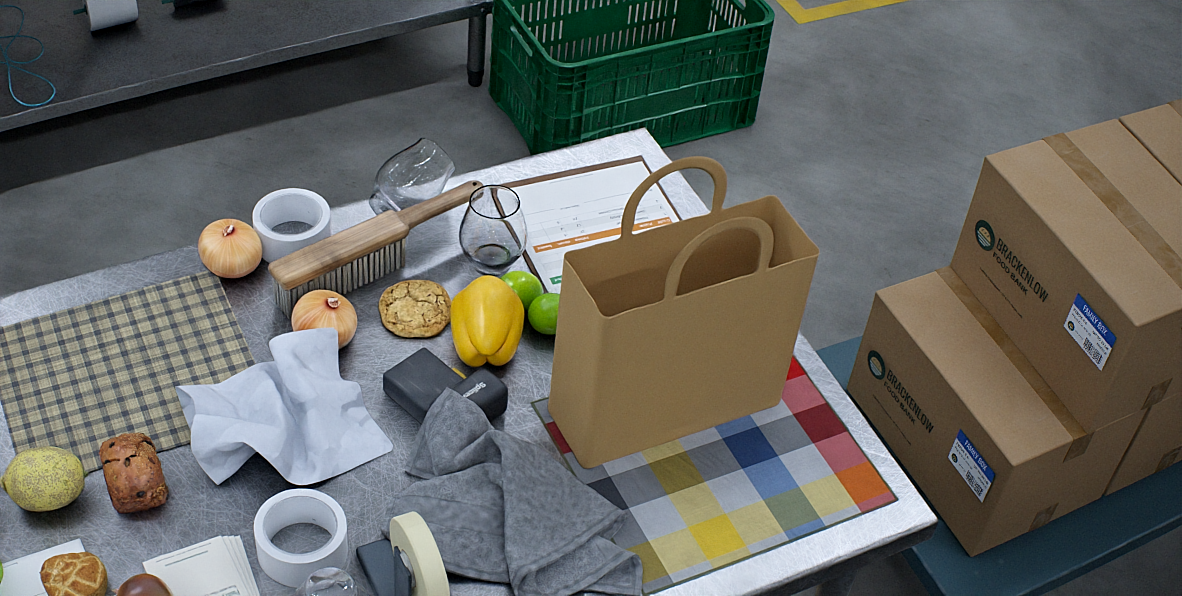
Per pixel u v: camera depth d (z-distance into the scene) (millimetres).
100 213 3309
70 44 3321
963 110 3640
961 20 3907
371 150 3470
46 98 3189
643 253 1725
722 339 1721
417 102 3592
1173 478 2581
